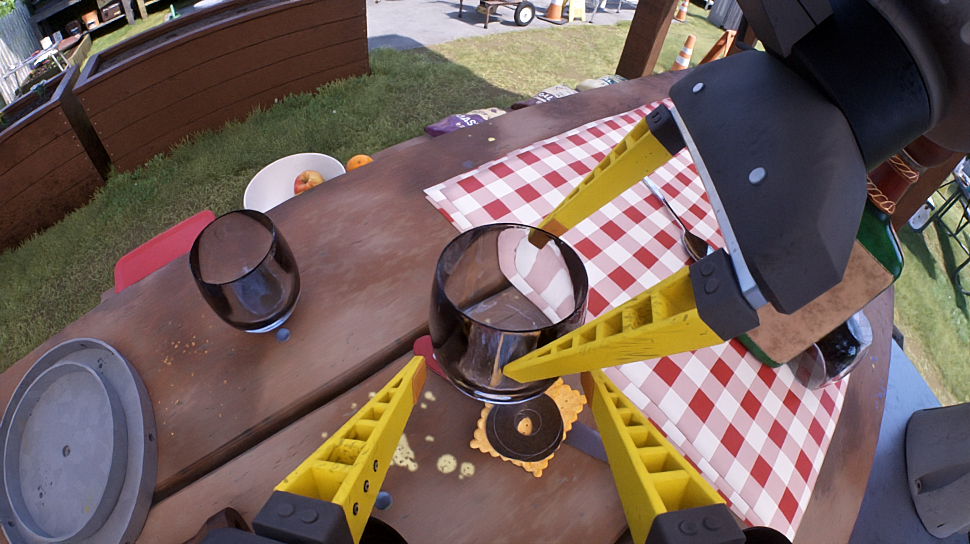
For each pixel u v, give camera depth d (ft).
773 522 0.760
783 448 0.907
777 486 0.829
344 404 0.914
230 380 0.893
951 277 6.273
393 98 6.532
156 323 0.945
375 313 1.089
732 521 0.203
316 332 1.026
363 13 5.833
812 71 0.232
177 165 4.907
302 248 1.198
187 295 1.025
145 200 4.395
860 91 0.205
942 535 0.700
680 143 0.524
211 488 0.707
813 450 0.901
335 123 5.727
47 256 3.432
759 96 0.318
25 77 6.810
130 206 4.184
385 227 1.292
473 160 1.567
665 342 0.349
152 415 0.763
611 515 0.802
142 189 4.431
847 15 0.191
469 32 9.153
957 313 5.071
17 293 2.924
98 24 9.437
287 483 0.254
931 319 4.688
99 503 0.526
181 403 0.820
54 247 3.493
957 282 6.010
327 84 6.307
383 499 0.774
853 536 0.840
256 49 5.005
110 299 0.954
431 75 7.261
